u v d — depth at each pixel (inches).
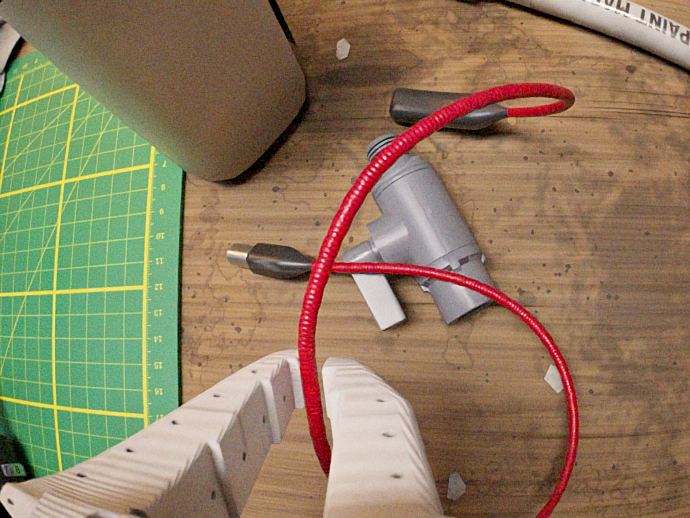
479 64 8.36
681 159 7.44
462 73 8.38
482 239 7.85
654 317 7.14
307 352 4.19
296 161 8.65
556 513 6.90
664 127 7.58
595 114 7.84
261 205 8.62
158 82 5.61
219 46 5.94
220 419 3.46
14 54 10.88
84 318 8.79
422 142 8.30
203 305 8.51
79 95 9.78
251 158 8.22
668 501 6.54
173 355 8.32
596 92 7.90
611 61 7.94
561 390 7.23
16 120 10.13
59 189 9.43
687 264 7.16
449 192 8.07
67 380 8.65
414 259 7.23
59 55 4.64
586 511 6.81
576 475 6.95
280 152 8.73
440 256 7.01
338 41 8.93
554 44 8.18
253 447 3.76
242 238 8.58
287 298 8.26
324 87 8.80
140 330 8.52
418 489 2.75
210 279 8.57
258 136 7.94
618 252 7.42
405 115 8.02
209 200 8.83
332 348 7.98
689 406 6.77
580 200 7.66
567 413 7.15
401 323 7.85
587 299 7.39
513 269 7.68
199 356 8.36
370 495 2.72
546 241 7.66
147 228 8.83
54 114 9.85
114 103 5.80
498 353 7.51
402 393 7.66
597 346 7.24
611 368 7.14
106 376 8.50
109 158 9.29
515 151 7.99
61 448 8.45
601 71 7.94
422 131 4.14
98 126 9.49
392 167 7.54
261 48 6.62
